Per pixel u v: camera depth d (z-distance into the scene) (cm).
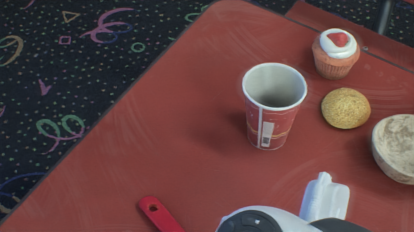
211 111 122.8
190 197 112.0
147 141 118.4
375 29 179.9
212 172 115.0
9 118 217.4
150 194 112.1
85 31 241.3
